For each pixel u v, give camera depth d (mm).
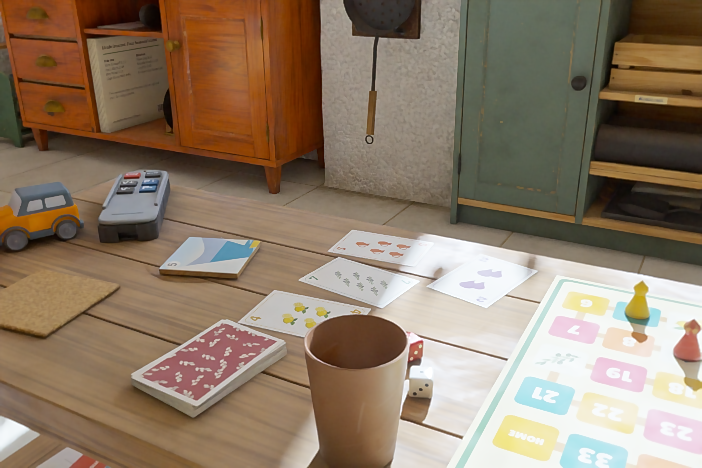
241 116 2064
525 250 1718
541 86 1645
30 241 710
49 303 574
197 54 2064
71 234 712
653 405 441
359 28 1876
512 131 1719
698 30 1726
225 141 2121
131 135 2358
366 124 2048
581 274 625
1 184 2250
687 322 486
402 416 439
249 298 589
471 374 481
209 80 2076
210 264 636
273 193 2132
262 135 2042
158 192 762
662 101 1523
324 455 395
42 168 2411
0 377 484
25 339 531
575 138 1642
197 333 536
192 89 2121
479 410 439
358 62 1989
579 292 586
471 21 1667
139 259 666
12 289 598
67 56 2332
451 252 673
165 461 414
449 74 1867
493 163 1773
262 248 687
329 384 362
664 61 1530
